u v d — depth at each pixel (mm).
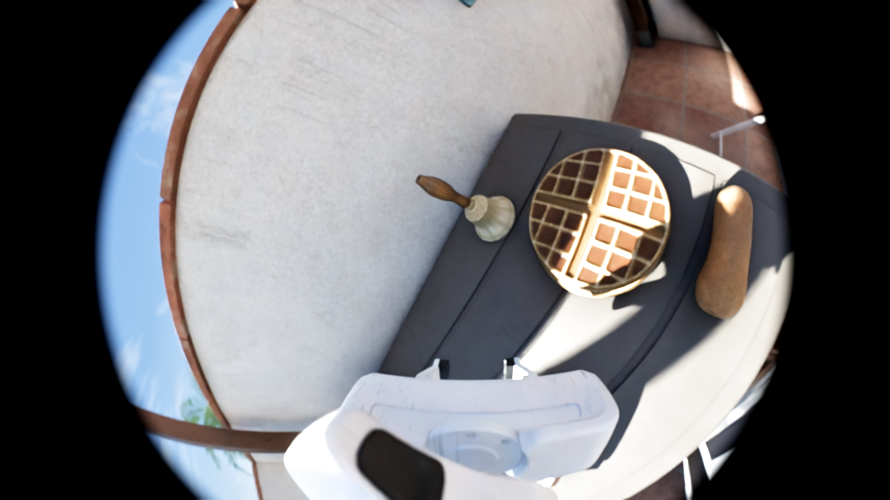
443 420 110
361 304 438
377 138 299
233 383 319
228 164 188
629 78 533
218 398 298
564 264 212
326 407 554
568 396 110
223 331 271
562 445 71
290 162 245
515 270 299
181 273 186
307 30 151
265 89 170
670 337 127
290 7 111
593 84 479
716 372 70
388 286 454
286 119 211
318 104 225
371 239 381
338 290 392
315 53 179
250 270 273
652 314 150
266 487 402
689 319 115
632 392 139
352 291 411
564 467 72
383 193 351
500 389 133
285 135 222
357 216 346
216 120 146
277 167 237
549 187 243
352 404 118
